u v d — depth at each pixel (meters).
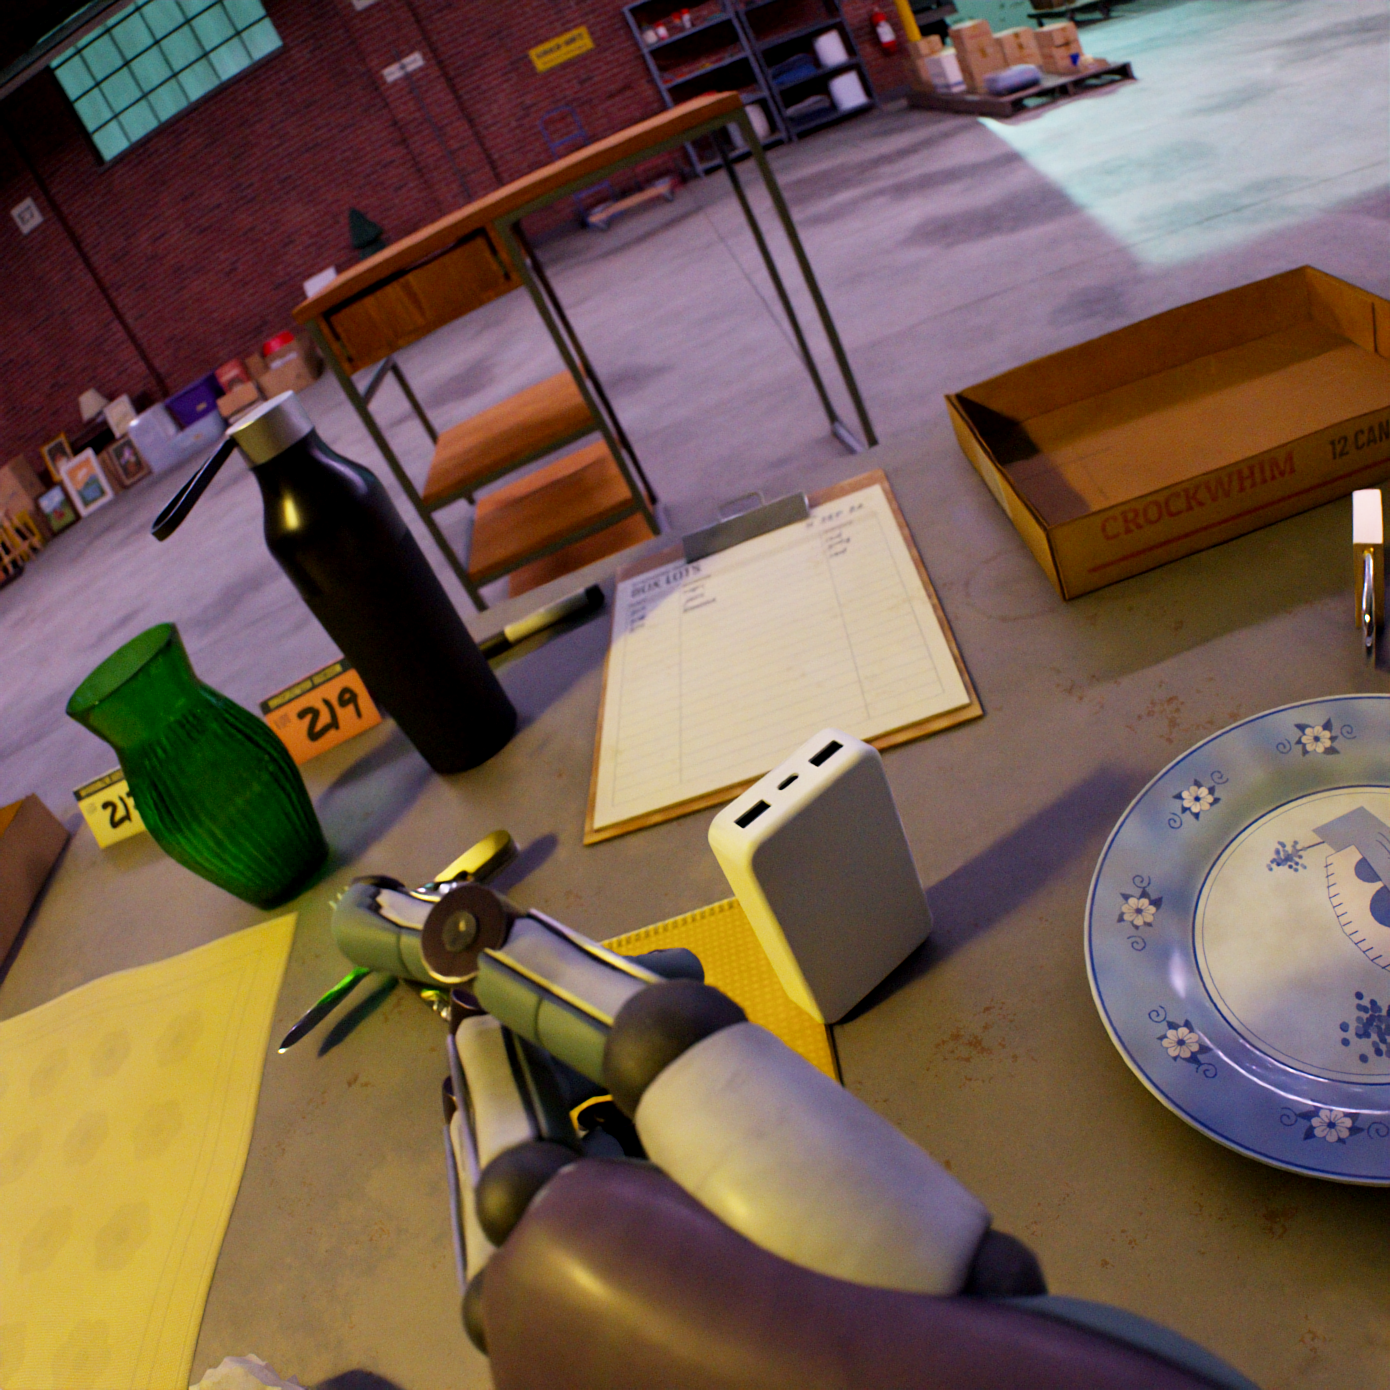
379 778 0.711
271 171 8.801
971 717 0.501
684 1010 0.131
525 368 5.056
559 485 2.549
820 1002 0.379
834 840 0.353
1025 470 0.669
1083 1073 0.328
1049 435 0.694
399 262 1.934
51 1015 0.641
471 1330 0.120
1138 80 5.571
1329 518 0.497
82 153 8.411
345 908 0.167
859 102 8.481
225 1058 0.527
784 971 0.378
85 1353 0.382
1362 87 3.726
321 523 0.561
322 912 0.606
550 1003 0.140
